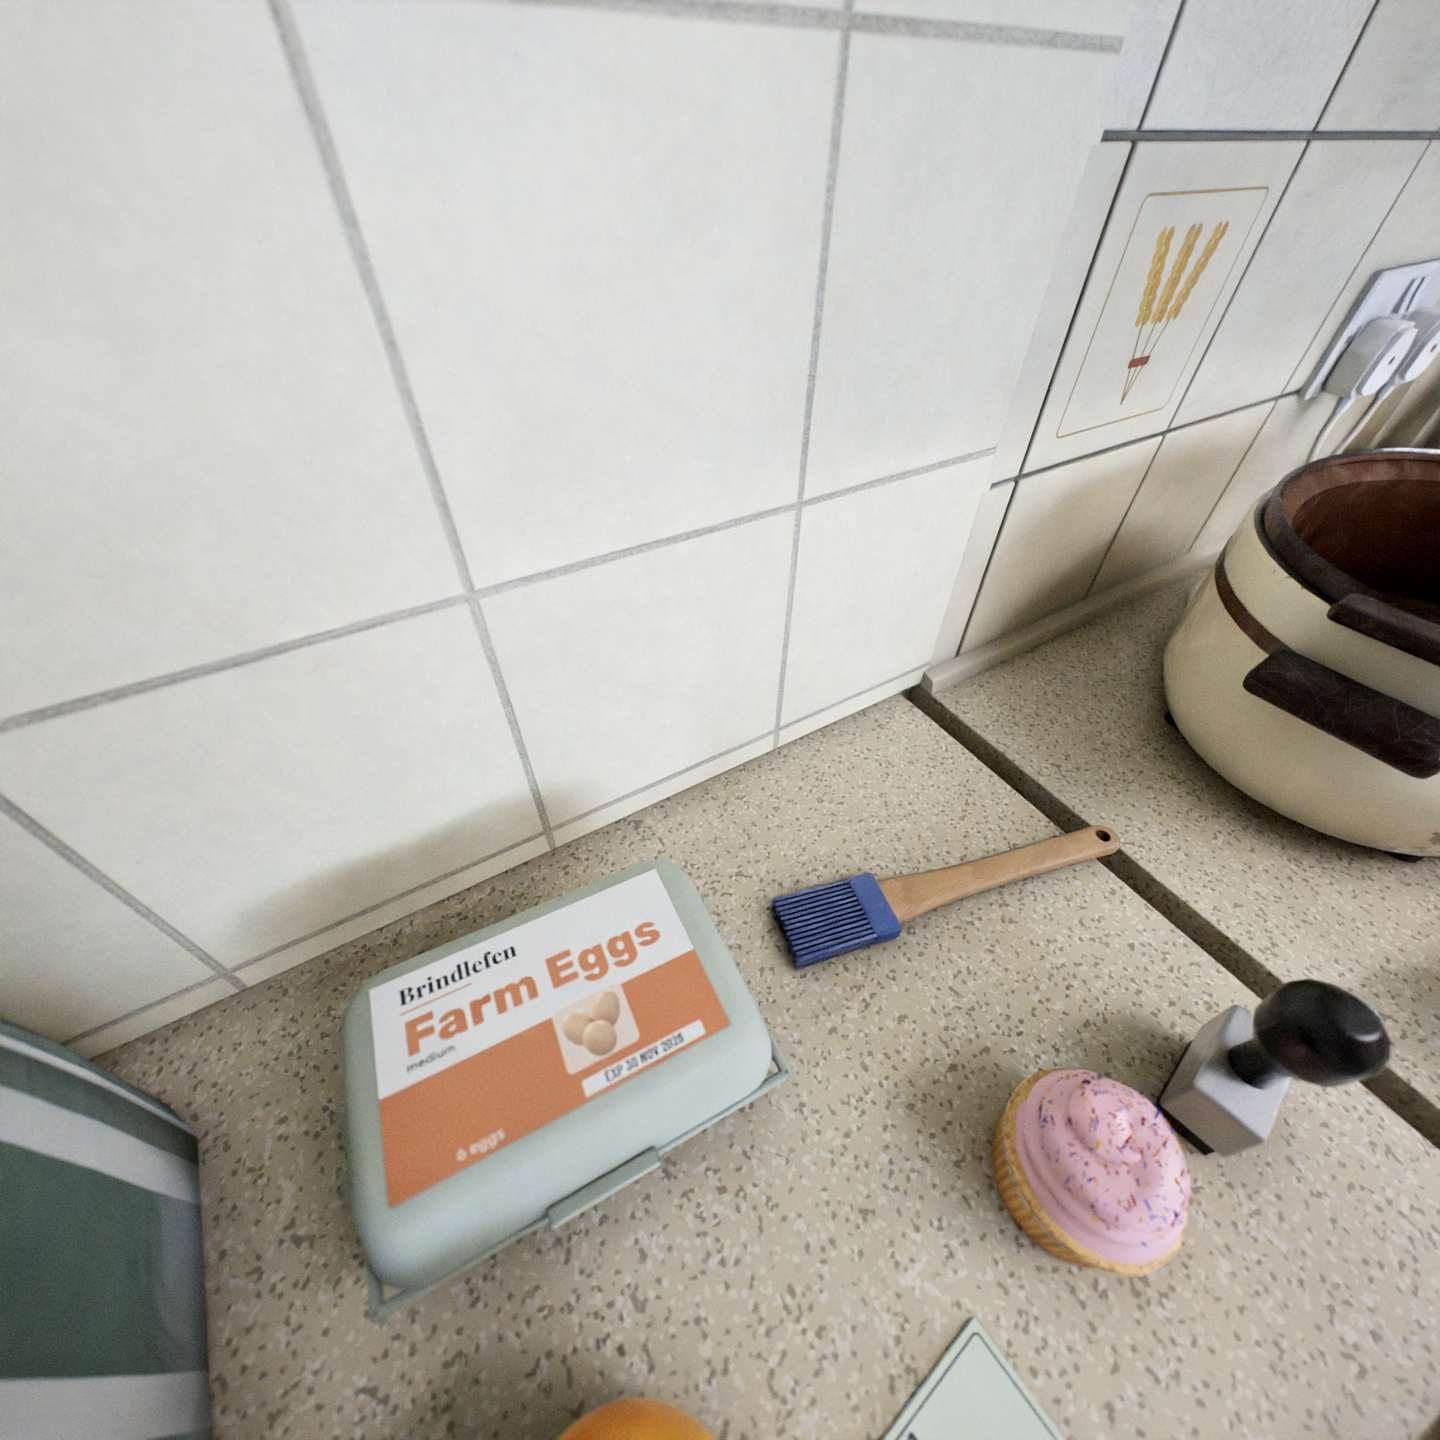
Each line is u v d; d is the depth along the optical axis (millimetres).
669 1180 247
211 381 162
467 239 172
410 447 195
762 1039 238
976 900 337
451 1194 189
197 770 222
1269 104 295
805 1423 202
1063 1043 285
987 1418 202
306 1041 283
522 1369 210
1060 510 418
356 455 189
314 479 187
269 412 172
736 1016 227
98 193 135
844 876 347
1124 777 402
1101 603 525
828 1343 215
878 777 400
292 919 287
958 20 203
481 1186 191
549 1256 231
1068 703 452
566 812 342
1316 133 331
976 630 459
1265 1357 213
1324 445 597
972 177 239
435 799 288
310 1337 215
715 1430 200
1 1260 156
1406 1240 236
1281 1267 230
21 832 204
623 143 177
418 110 152
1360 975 310
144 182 137
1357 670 303
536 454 217
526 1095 207
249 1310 219
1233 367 423
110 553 173
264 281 156
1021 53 220
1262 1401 206
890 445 302
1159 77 256
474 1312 220
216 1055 278
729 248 209
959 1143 257
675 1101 216
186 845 237
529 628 258
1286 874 351
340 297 165
